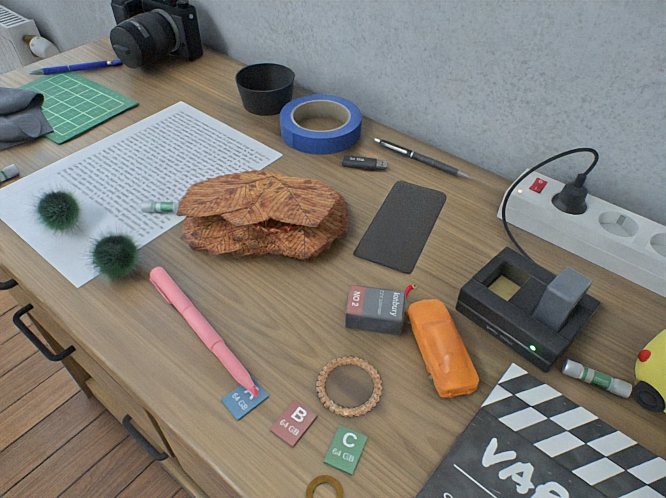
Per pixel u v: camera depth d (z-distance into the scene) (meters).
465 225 0.567
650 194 0.540
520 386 0.419
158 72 0.806
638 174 0.536
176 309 0.479
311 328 0.466
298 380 0.429
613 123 0.523
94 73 0.800
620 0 0.459
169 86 0.775
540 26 0.516
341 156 0.655
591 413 0.404
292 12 0.722
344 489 0.368
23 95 0.707
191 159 0.643
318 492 0.366
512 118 0.594
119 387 0.642
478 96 0.606
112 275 0.488
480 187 0.615
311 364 0.440
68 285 0.497
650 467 0.374
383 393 0.421
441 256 0.533
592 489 0.363
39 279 0.502
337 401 0.416
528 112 0.577
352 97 0.740
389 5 0.614
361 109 0.742
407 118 0.696
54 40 1.299
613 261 0.512
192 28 0.798
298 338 0.458
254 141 0.674
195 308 0.465
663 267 0.482
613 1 0.463
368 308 0.452
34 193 0.592
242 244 0.519
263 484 0.369
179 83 0.782
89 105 0.725
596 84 0.513
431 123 0.674
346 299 0.490
